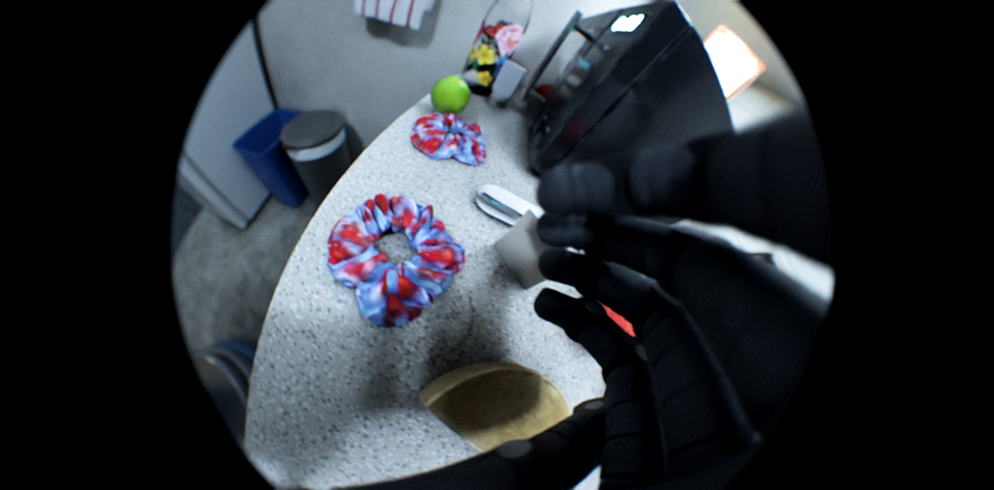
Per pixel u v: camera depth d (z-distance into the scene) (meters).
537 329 0.153
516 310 0.152
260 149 0.407
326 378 0.065
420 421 0.080
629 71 0.109
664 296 0.052
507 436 0.076
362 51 0.360
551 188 0.052
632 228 0.056
